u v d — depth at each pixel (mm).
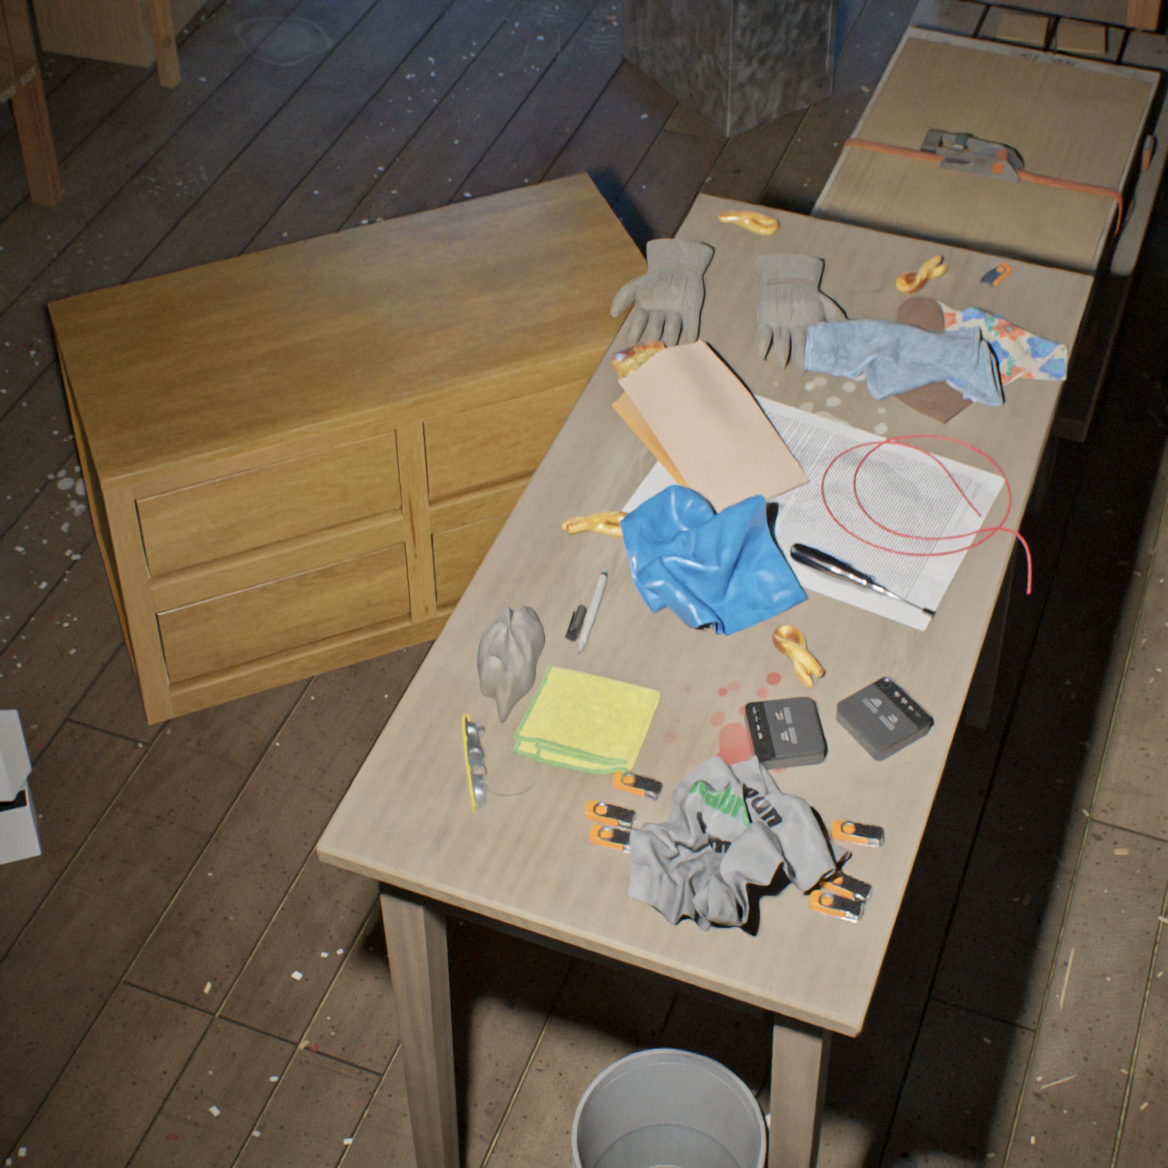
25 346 4183
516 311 3406
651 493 2601
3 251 4438
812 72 4772
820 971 2066
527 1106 2877
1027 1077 2900
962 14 4415
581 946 2117
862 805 2223
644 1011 2989
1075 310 2871
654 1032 2963
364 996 3017
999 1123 2845
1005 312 2870
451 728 2315
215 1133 2853
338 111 4836
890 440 2662
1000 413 2708
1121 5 4631
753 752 2264
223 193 4587
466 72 4961
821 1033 2125
